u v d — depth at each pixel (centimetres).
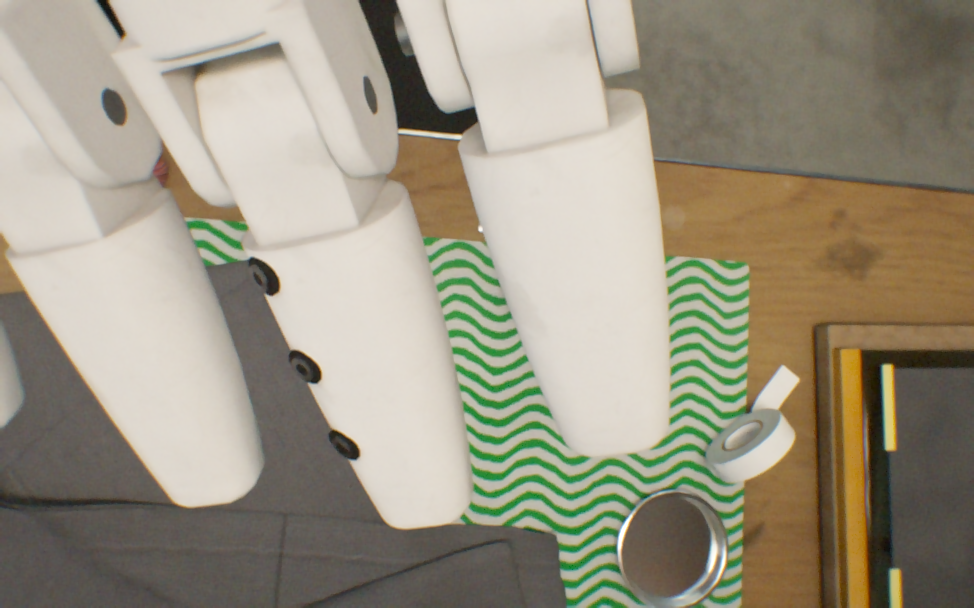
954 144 157.5
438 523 7.8
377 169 6.0
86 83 6.0
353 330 6.6
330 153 5.9
